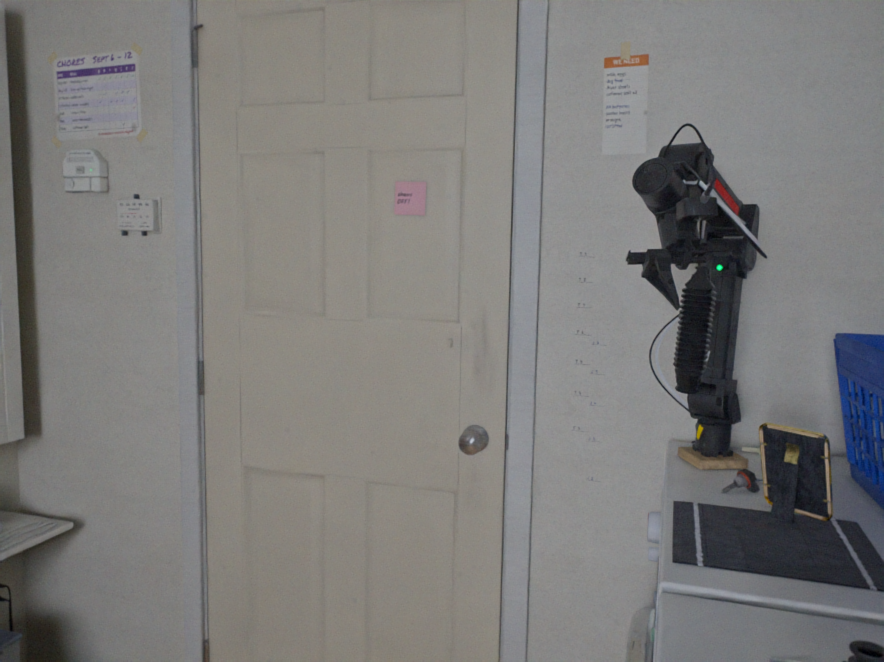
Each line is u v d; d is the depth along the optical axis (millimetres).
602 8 1504
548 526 1652
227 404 1883
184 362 1892
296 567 1872
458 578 1733
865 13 1363
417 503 1749
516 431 1636
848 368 1222
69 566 2105
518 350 1616
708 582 852
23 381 2088
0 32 1848
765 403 1485
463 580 1730
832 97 1393
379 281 1723
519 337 1612
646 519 1582
